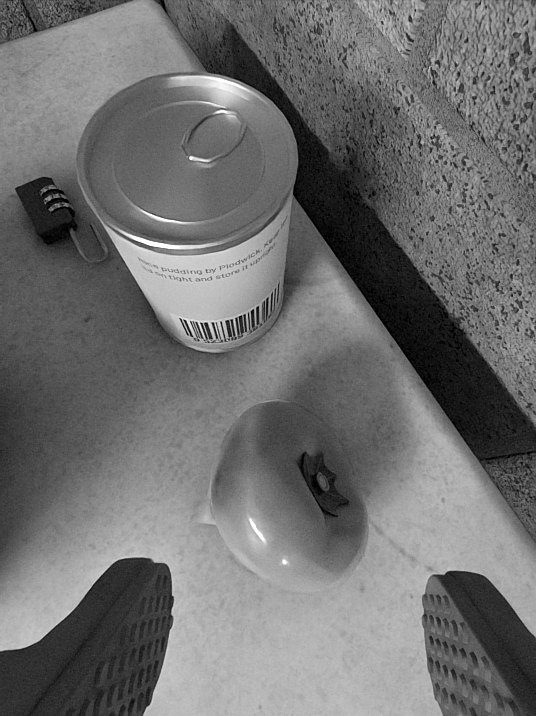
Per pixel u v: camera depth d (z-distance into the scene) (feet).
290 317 0.826
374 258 1.266
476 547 0.710
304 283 0.850
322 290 0.847
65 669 0.189
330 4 0.909
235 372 0.786
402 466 0.746
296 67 1.141
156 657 0.282
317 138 1.222
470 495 0.736
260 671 0.642
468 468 0.753
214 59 1.621
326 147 1.202
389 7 0.775
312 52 1.046
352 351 0.809
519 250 0.781
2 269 0.831
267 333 0.813
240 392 0.775
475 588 0.261
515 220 0.758
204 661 0.642
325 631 0.662
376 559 0.697
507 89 0.654
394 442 0.759
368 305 0.858
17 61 1.000
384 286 1.294
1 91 0.970
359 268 1.383
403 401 0.783
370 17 0.827
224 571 0.682
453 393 1.239
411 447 0.757
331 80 1.033
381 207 1.106
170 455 0.735
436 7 0.699
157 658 0.284
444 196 0.885
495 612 0.238
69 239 0.858
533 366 0.895
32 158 0.916
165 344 0.797
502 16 0.609
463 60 0.696
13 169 0.905
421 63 0.779
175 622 0.657
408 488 0.735
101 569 0.675
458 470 0.748
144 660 0.253
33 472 0.716
